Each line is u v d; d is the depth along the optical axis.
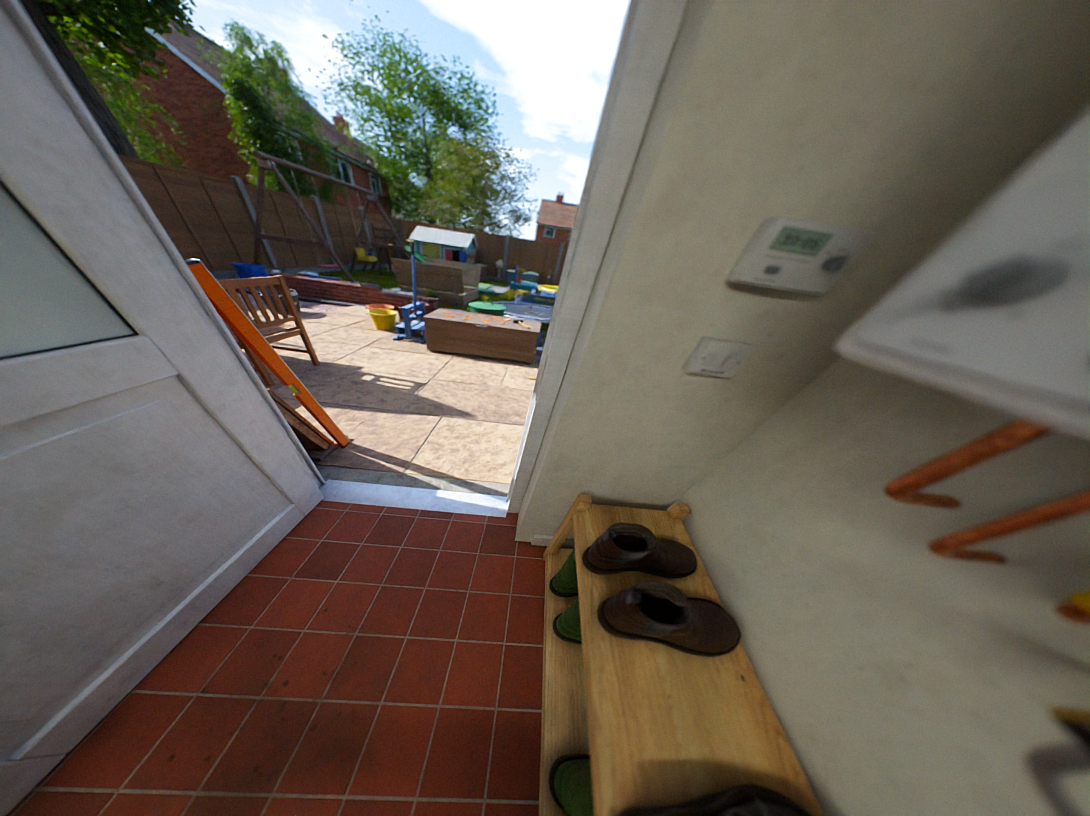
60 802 0.551
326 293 4.329
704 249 0.399
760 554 0.581
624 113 0.402
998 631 0.300
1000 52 0.272
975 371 0.168
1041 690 0.271
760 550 0.583
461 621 0.904
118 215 0.489
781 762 0.428
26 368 0.437
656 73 0.375
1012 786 0.275
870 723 0.377
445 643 0.849
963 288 0.164
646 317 0.472
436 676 0.782
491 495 1.375
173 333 0.599
